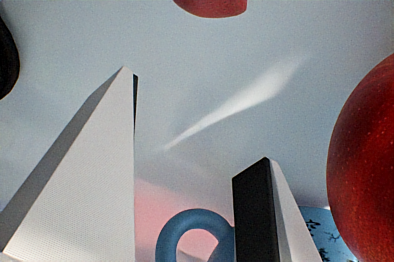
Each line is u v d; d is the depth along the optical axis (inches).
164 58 10.67
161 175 13.48
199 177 13.11
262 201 6.55
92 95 5.99
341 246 11.28
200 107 11.38
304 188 12.34
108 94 5.47
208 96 11.09
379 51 9.22
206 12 7.94
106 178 4.83
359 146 7.28
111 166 4.95
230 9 7.79
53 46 11.27
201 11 7.95
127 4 9.97
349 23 8.99
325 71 9.83
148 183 13.88
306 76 10.03
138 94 11.61
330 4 8.84
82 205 4.49
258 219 6.48
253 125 11.33
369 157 7.15
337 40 9.29
